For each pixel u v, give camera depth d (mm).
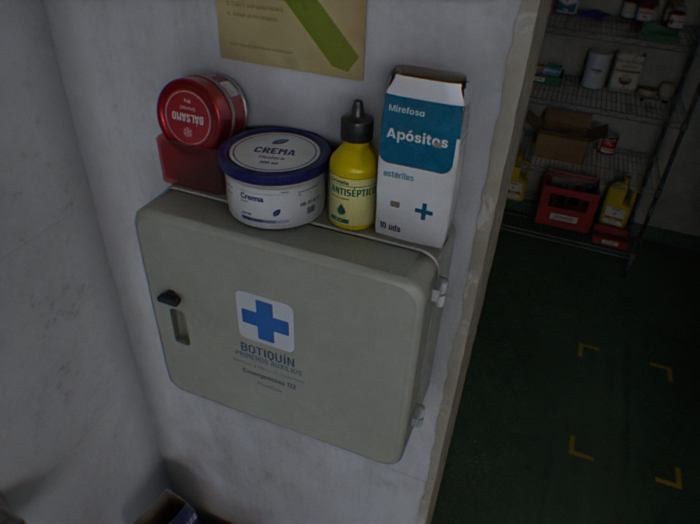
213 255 480
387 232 462
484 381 2597
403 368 468
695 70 3025
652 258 3465
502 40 405
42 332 644
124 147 603
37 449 681
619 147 3394
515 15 393
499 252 3449
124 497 889
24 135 557
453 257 523
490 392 2545
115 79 557
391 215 451
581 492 2153
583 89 3294
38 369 652
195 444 901
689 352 2802
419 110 394
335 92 477
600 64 3008
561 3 2977
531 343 2813
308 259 443
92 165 637
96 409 771
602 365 2707
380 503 794
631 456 2293
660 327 2947
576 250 3501
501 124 438
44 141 582
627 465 2258
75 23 538
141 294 735
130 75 548
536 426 2400
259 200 449
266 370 540
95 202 670
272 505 917
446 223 435
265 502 920
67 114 601
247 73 498
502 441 2332
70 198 635
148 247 506
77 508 782
